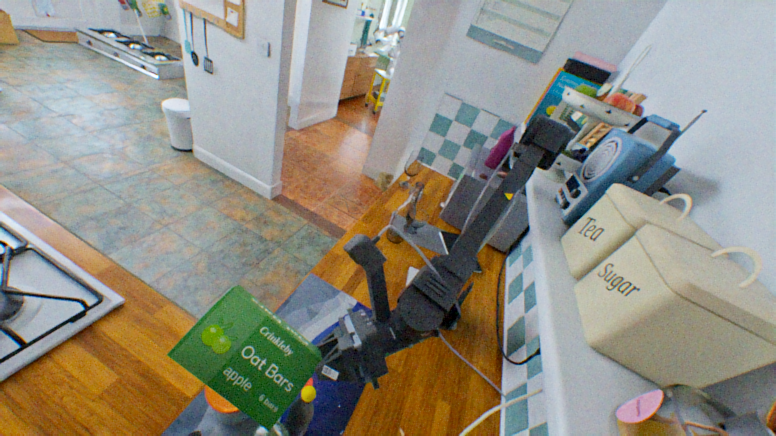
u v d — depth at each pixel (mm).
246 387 321
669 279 263
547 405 271
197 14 1747
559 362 294
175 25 4486
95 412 453
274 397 327
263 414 321
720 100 528
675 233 340
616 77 1061
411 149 1621
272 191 2295
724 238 394
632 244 335
